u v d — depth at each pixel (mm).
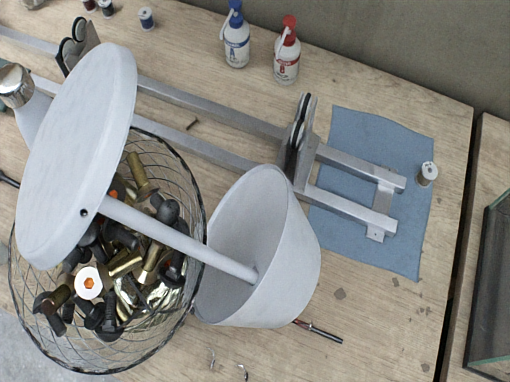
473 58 651
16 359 1337
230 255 523
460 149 695
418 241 636
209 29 798
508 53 613
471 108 725
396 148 696
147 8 780
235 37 696
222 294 496
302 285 488
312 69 758
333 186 672
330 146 699
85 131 307
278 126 692
